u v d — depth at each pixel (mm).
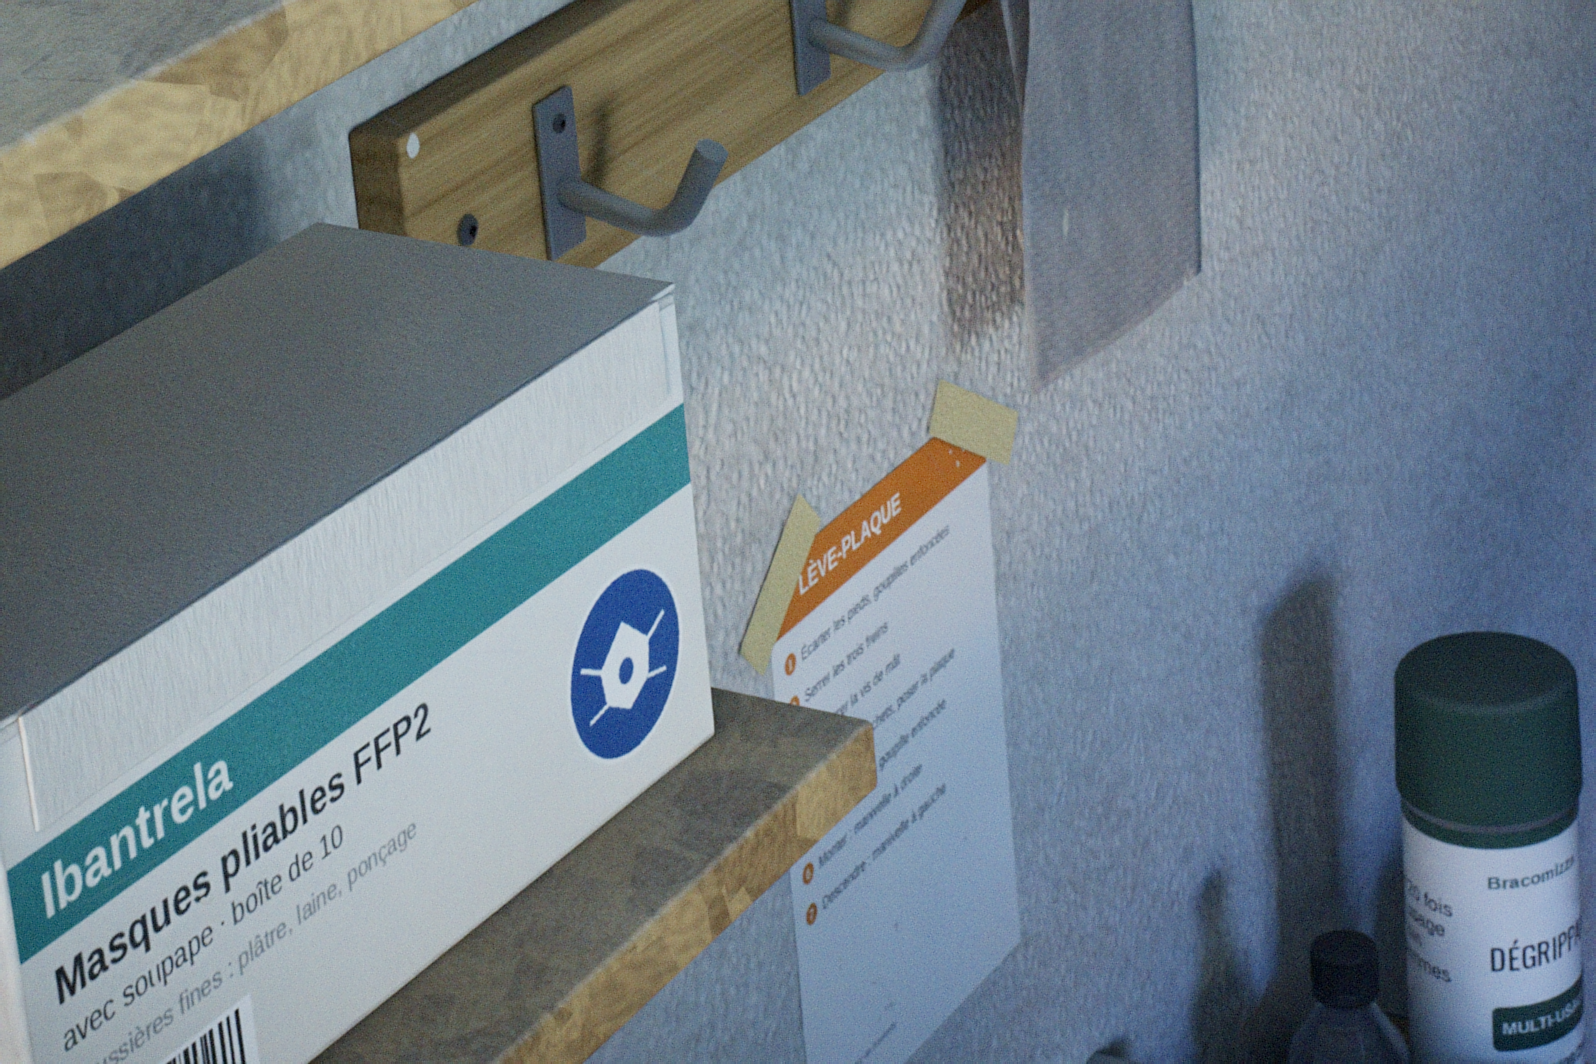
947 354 1435
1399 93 1748
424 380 912
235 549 841
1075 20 1386
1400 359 1776
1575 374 1957
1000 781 1497
